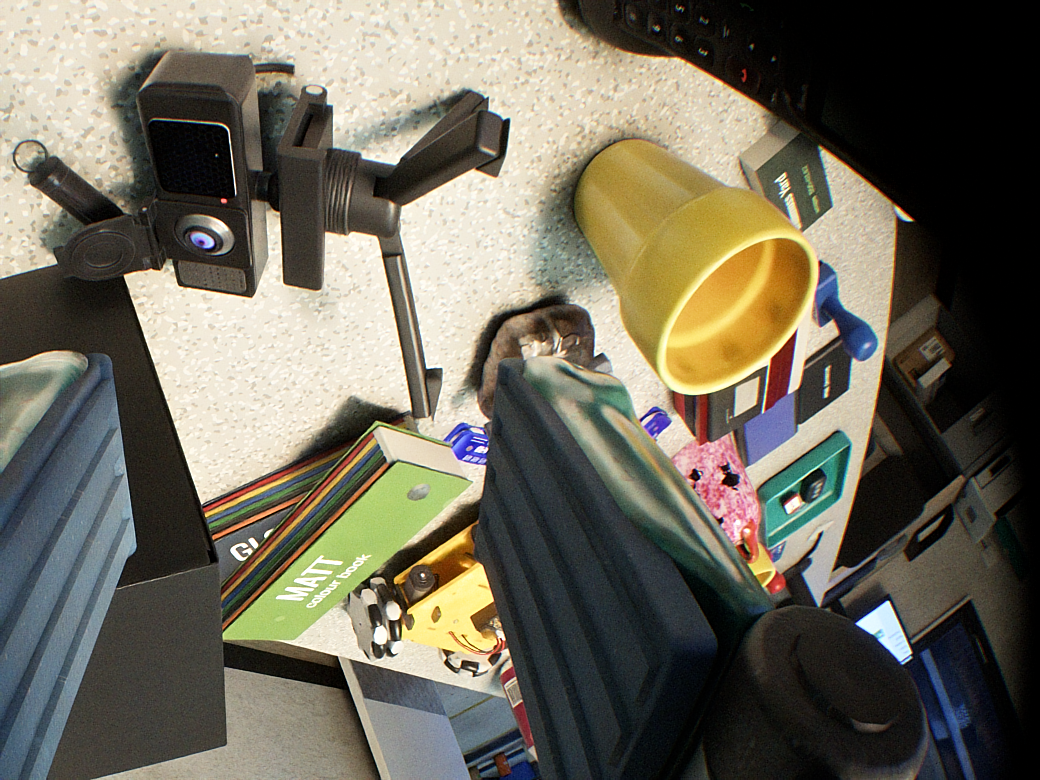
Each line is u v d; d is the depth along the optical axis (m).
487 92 0.229
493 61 0.215
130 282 0.289
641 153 0.242
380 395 0.392
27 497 0.056
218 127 0.187
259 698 2.872
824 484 0.639
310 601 0.461
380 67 0.216
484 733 5.702
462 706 4.725
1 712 0.053
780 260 0.234
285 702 2.991
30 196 0.240
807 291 0.226
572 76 0.221
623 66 0.215
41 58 0.191
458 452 0.441
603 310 0.360
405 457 0.361
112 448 0.076
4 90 0.198
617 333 0.380
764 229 0.193
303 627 0.492
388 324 0.344
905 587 2.178
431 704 3.651
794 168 0.248
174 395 0.356
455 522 0.539
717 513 0.505
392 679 3.413
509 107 0.236
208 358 0.339
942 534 2.021
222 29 0.195
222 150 0.196
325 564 0.424
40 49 0.188
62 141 0.223
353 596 0.575
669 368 0.274
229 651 2.881
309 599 0.458
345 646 0.695
